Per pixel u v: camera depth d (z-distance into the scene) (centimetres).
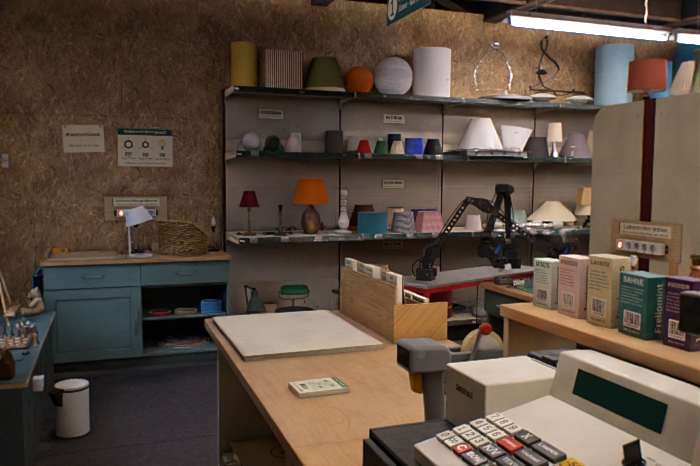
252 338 186.1
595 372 84.5
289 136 565.4
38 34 502.8
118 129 526.7
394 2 417.2
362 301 210.4
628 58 635.5
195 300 555.2
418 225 563.6
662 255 336.1
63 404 350.7
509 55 642.9
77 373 470.5
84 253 499.1
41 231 513.4
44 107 507.8
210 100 549.7
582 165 670.4
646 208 346.1
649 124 343.1
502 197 405.2
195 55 543.0
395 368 162.6
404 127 601.0
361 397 140.8
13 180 504.2
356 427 123.8
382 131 594.0
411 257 612.8
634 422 77.0
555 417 84.5
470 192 639.2
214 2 545.1
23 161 505.6
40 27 502.9
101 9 516.5
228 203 551.9
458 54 624.1
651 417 75.0
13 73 499.0
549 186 658.8
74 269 464.8
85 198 522.4
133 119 530.3
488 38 633.7
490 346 149.2
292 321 208.6
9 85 498.7
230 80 554.0
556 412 85.8
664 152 334.3
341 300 229.0
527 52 649.5
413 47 608.1
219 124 553.6
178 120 542.1
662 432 73.2
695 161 316.8
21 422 287.0
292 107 564.5
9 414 285.2
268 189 571.7
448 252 625.6
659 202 338.0
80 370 477.1
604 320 113.8
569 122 661.4
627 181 358.5
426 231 555.3
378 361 168.8
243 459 203.9
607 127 372.0
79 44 513.0
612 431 78.5
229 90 522.8
